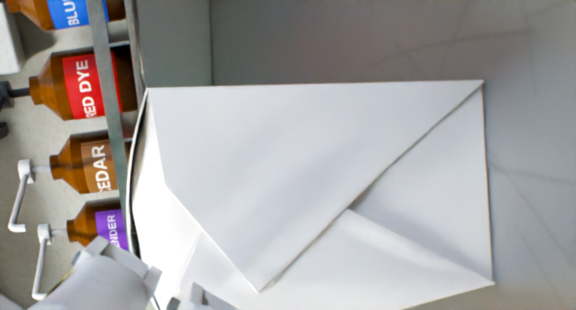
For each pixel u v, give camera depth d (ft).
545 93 0.420
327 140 0.476
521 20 0.435
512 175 0.471
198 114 0.457
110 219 2.007
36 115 2.205
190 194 0.455
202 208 0.456
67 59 1.645
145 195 0.489
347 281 0.485
